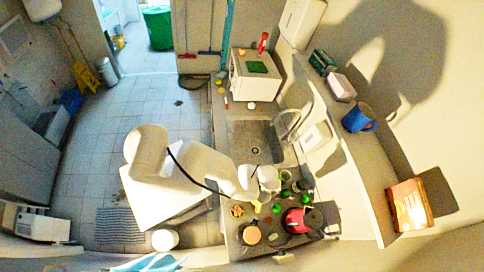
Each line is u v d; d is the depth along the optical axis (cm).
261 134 139.0
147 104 219.5
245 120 122.9
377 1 41.1
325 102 56.2
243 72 111.3
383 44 44.7
